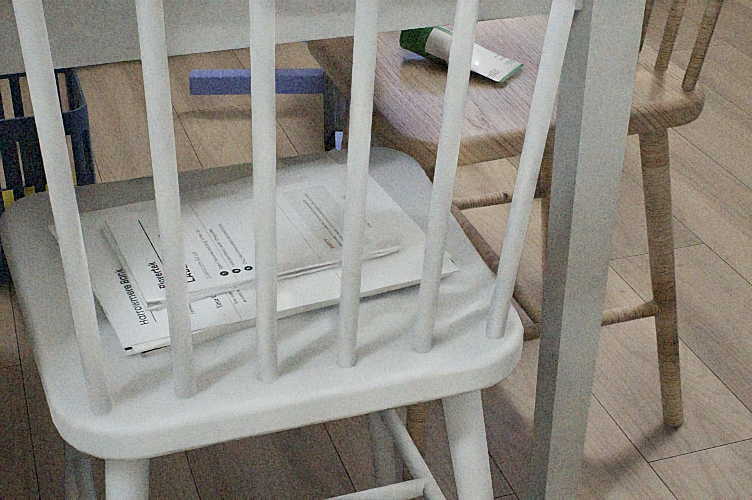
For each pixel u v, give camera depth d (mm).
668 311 1485
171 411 853
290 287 968
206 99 2461
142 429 841
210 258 987
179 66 2611
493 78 1361
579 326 1207
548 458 1288
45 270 1014
